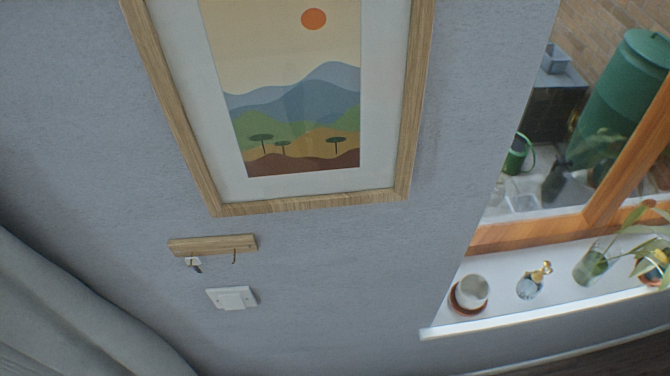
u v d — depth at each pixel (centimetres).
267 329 93.0
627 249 111.6
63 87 36.0
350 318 91.1
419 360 131.3
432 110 43.6
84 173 46.2
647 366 160.5
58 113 38.5
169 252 62.3
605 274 107.0
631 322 141.3
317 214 57.2
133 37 30.4
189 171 47.9
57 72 34.5
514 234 111.7
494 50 37.6
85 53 33.5
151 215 54.2
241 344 101.2
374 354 118.5
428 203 57.5
